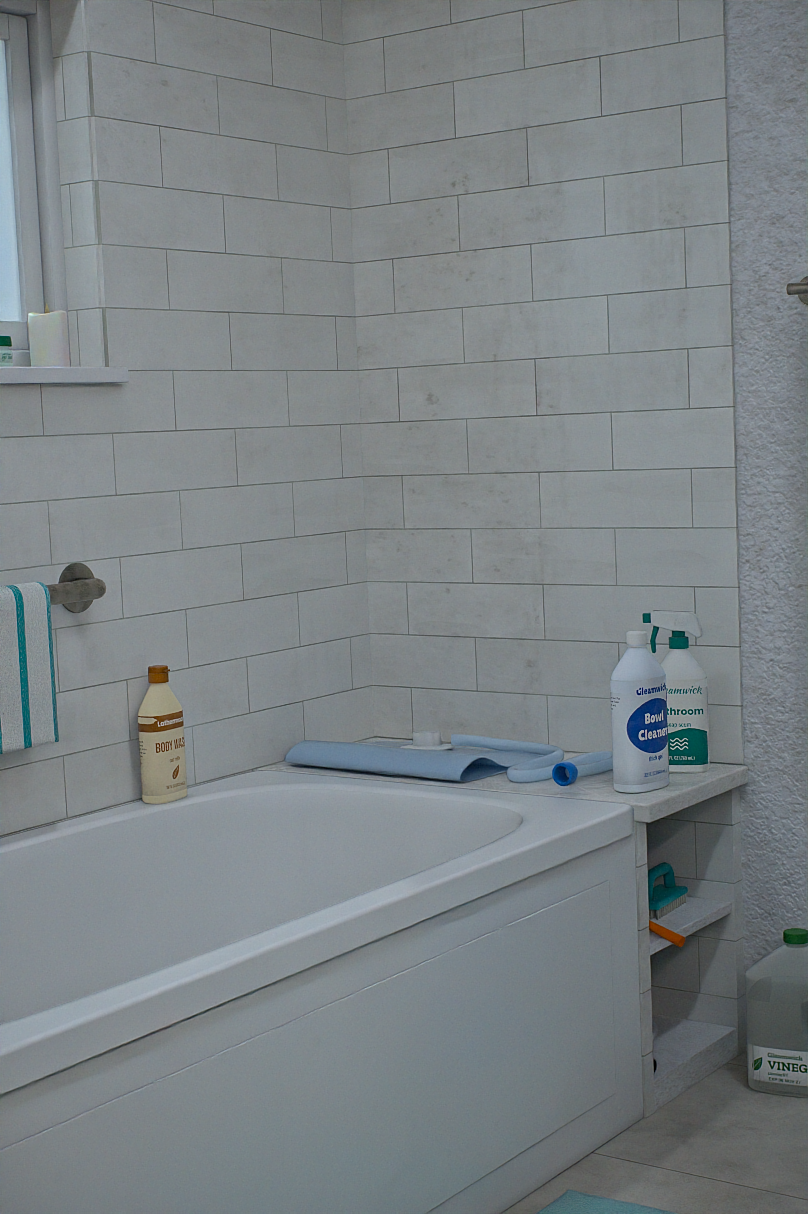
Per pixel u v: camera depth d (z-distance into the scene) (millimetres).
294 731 3408
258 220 3295
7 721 2744
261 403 3313
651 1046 2937
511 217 3308
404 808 3042
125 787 3056
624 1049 2871
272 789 3141
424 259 3425
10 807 2855
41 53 2976
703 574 3162
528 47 3252
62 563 2931
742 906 3193
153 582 3099
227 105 3222
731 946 3180
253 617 3308
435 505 3467
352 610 3542
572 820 2776
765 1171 2704
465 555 3440
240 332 3263
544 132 3251
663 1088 2977
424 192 3409
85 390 2964
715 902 3171
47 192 2995
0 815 2839
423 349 3446
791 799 3119
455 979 2484
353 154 3493
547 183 3259
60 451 2923
